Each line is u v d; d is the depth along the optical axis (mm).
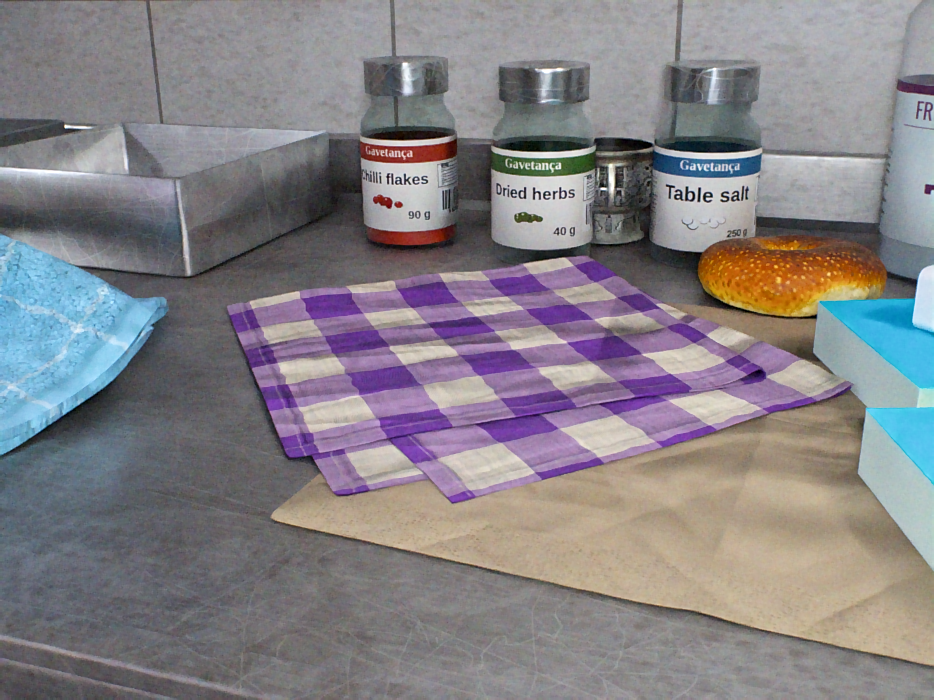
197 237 604
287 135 755
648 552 315
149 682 260
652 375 438
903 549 315
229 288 586
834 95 682
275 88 808
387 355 468
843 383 423
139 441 397
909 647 270
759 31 683
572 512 339
